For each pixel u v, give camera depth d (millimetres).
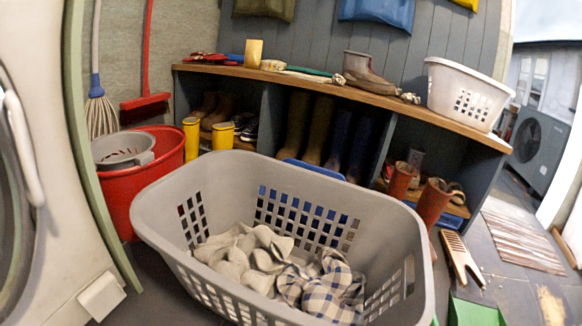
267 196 643
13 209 146
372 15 848
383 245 530
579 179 609
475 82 610
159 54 913
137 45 775
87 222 320
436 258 642
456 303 501
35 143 195
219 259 593
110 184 467
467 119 696
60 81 212
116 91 763
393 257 485
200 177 567
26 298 161
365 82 834
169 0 816
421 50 898
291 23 1041
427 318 239
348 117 998
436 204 635
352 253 589
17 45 116
